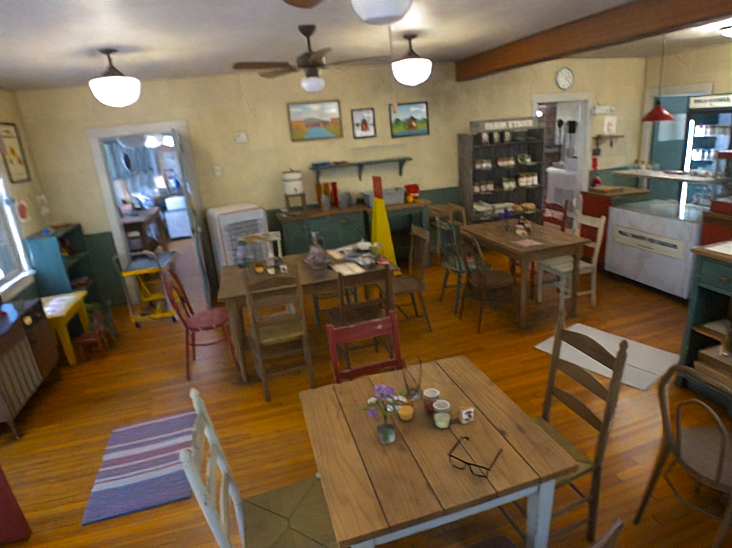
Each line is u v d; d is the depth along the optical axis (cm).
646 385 294.2
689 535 186.4
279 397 322.1
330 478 141.8
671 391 286.6
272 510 167.7
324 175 567.4
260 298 330.6
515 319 413.6
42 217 475.3
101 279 526.4
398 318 438.5
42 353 342.3
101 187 496.7
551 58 413.2
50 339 359.5
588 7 322.7
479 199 638.1
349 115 554.6
